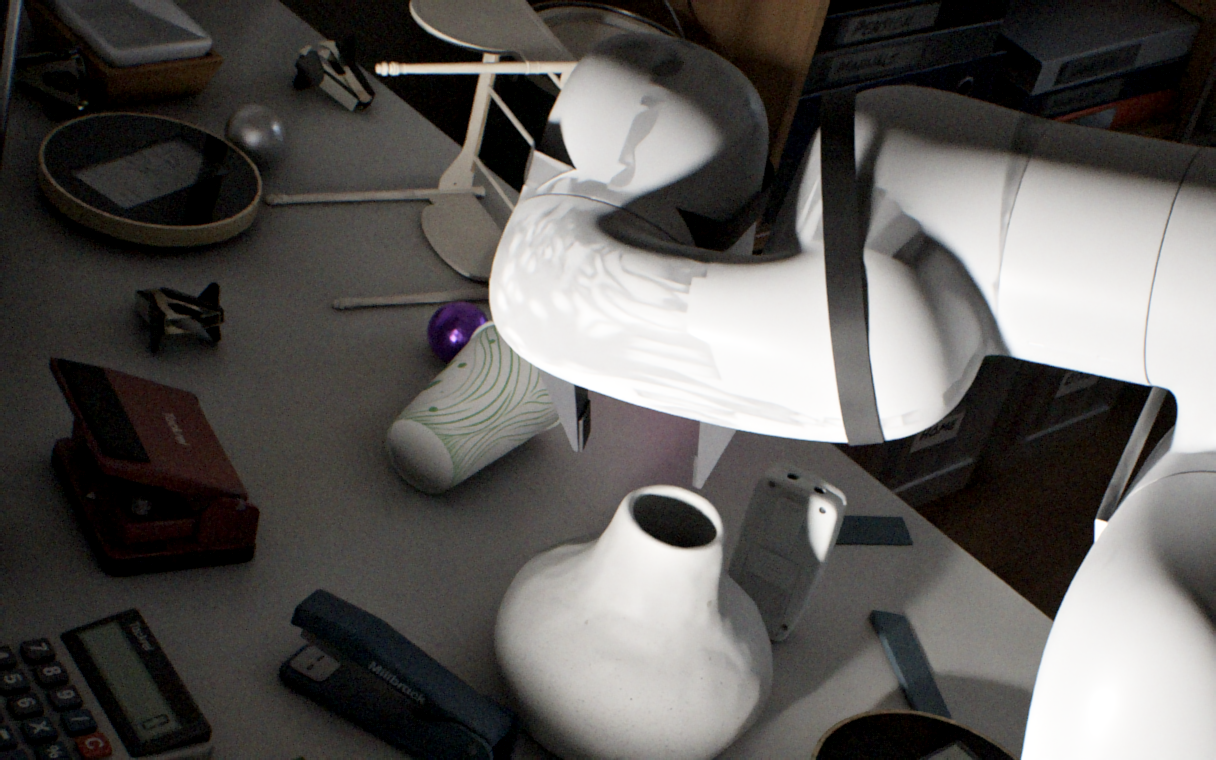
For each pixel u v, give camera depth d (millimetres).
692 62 799
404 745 1267
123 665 1236
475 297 1630
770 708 1384
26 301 1492
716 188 796
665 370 781
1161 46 2745
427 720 1256
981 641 1491
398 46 2266
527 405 1463
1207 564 708
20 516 1334
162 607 1308
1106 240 739
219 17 1847
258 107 1670
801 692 1403
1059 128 765
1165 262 733
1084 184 744
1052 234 744
